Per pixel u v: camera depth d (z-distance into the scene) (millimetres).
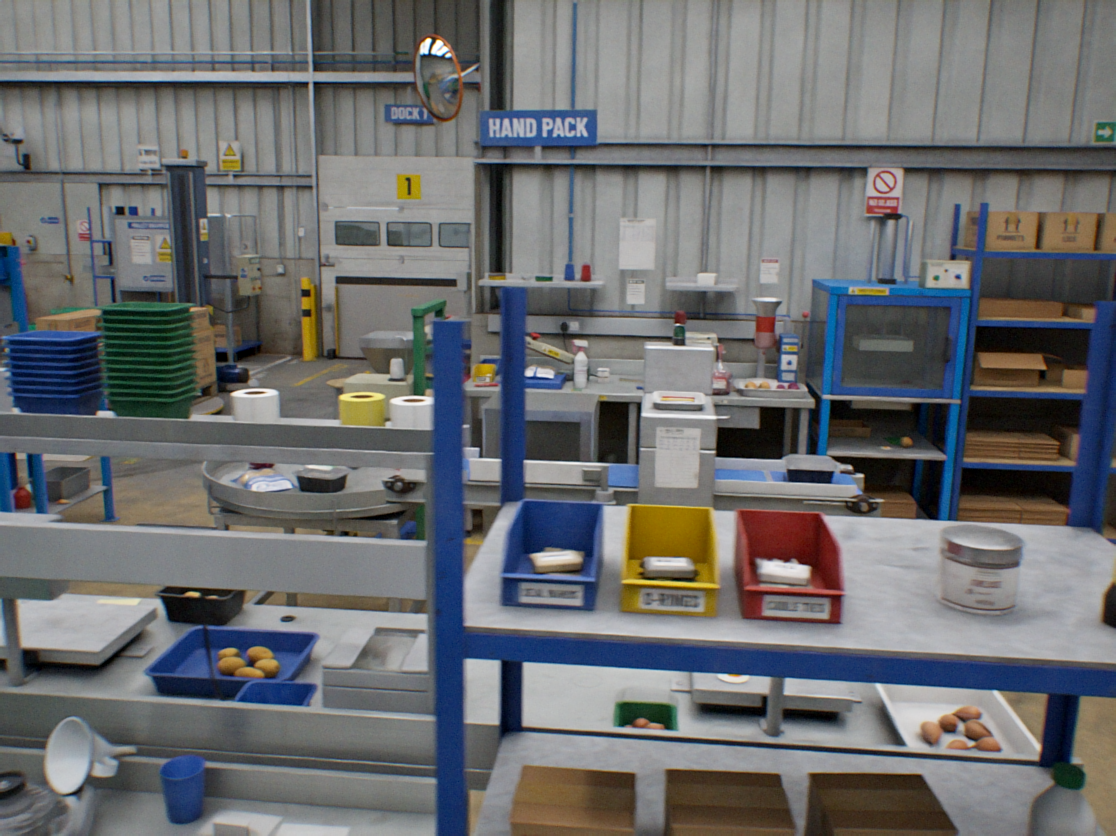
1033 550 1367
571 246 5868
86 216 12320
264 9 11653
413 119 11673
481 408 5383
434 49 5440
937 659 1042
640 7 5615
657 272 5880
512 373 1520
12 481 5660
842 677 1056
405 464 1624
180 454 1662
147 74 11781
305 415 8770
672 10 5587
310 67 11562
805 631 1088
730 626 1098
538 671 2072
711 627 1095
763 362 5674
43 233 12421
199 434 1651
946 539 1160
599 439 6059
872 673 1052
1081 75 5456
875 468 5921
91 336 1765
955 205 5535
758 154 5682
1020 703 3746
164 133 12070
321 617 2328
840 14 5494
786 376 5517
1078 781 1167
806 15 5524
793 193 5710
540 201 5878
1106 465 1432
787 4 5511
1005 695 3807
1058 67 5434
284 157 11979
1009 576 1134
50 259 12480
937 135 5594
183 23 11782
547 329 5923
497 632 1087
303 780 1686
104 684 1985
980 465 5351
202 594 1794
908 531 1442
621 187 5802
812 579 1234
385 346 5245
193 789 1628
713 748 1596
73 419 1669
